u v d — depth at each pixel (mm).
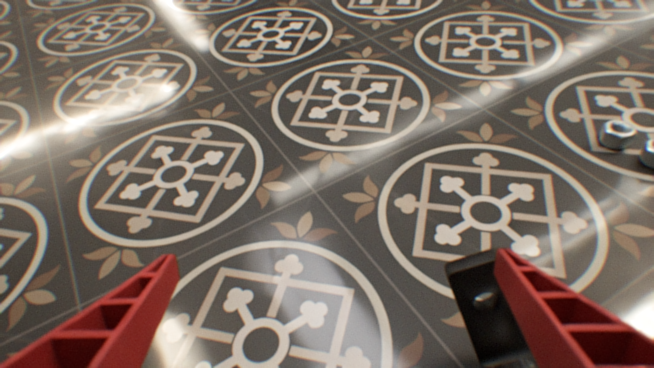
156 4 585
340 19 505
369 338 232
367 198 303
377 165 326
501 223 278
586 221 273
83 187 337
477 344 207
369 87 401
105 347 105
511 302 134
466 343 225
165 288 139
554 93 369
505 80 389
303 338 235
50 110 420
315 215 296
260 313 248
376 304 245
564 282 245
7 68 490
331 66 433
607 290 240
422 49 440
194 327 245
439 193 301
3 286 277
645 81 370
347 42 465
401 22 486
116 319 125
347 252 272
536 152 321
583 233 267
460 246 268
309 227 289
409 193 303
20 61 499
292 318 244
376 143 344
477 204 291
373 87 400
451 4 507
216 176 333
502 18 471
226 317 248
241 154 349
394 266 262
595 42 420
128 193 328
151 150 363
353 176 320
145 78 448
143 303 123
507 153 323
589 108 351
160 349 238
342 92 399
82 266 283
